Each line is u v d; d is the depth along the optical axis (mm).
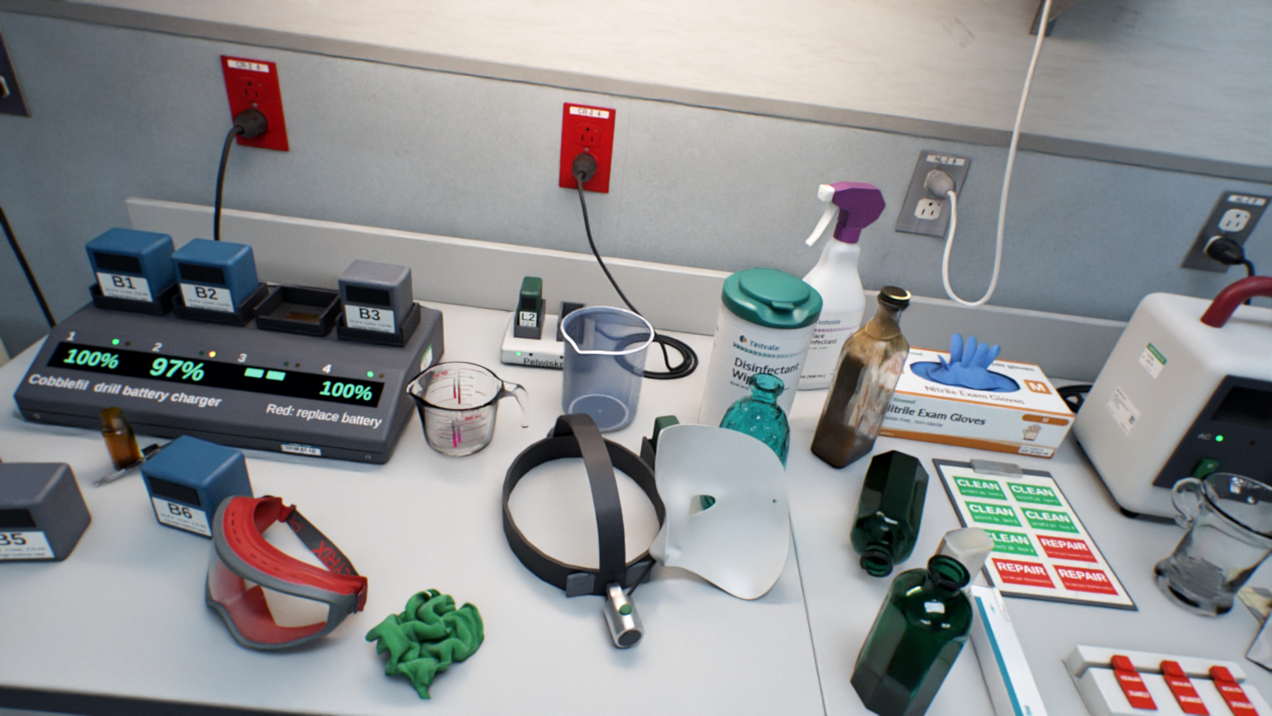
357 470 763
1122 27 888
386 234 1013
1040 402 916
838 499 819
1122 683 621
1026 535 800
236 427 751
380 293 796
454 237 1063
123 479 713
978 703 623
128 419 751
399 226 1056
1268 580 796
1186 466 793
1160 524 853
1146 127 951
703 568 688
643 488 790
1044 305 1096
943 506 831
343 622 612
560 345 959
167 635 583
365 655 590
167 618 596
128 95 965
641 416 902
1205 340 762
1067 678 656
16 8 908
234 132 918
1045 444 921
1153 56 904
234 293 807
